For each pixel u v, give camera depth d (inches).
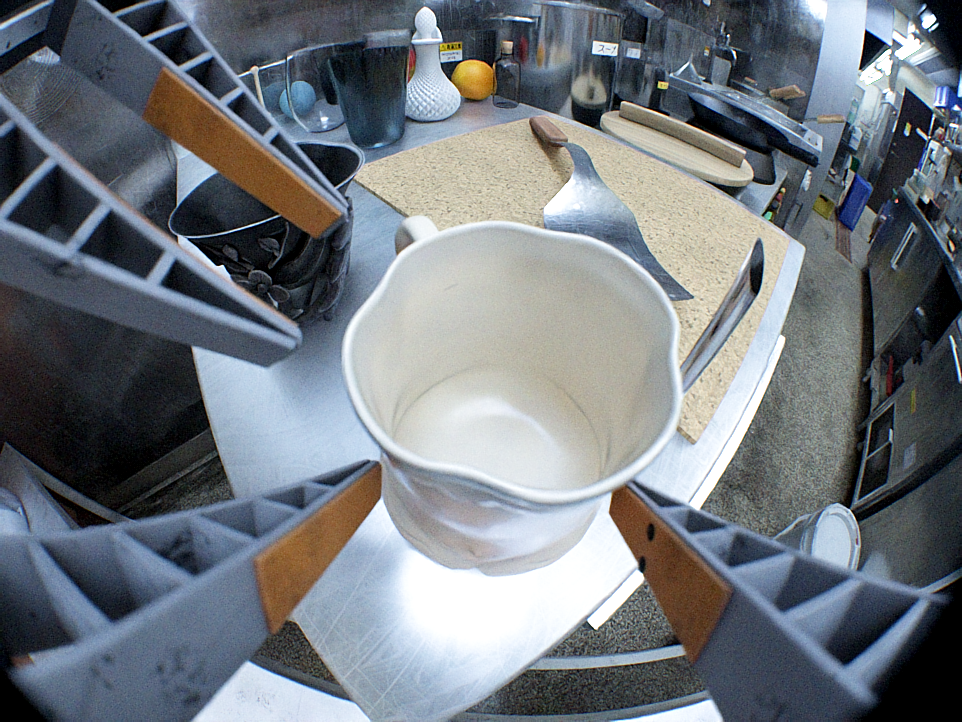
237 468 5.59
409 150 13.66
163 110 2.05
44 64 6.96
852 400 35.49
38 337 16.00
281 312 7.01
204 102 2.09
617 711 6.77
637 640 22.67
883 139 75.37
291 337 2.27
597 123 25.22
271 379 6.88
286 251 5.98
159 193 19.33
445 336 4.54
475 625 4.00
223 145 2.43
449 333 4.54
